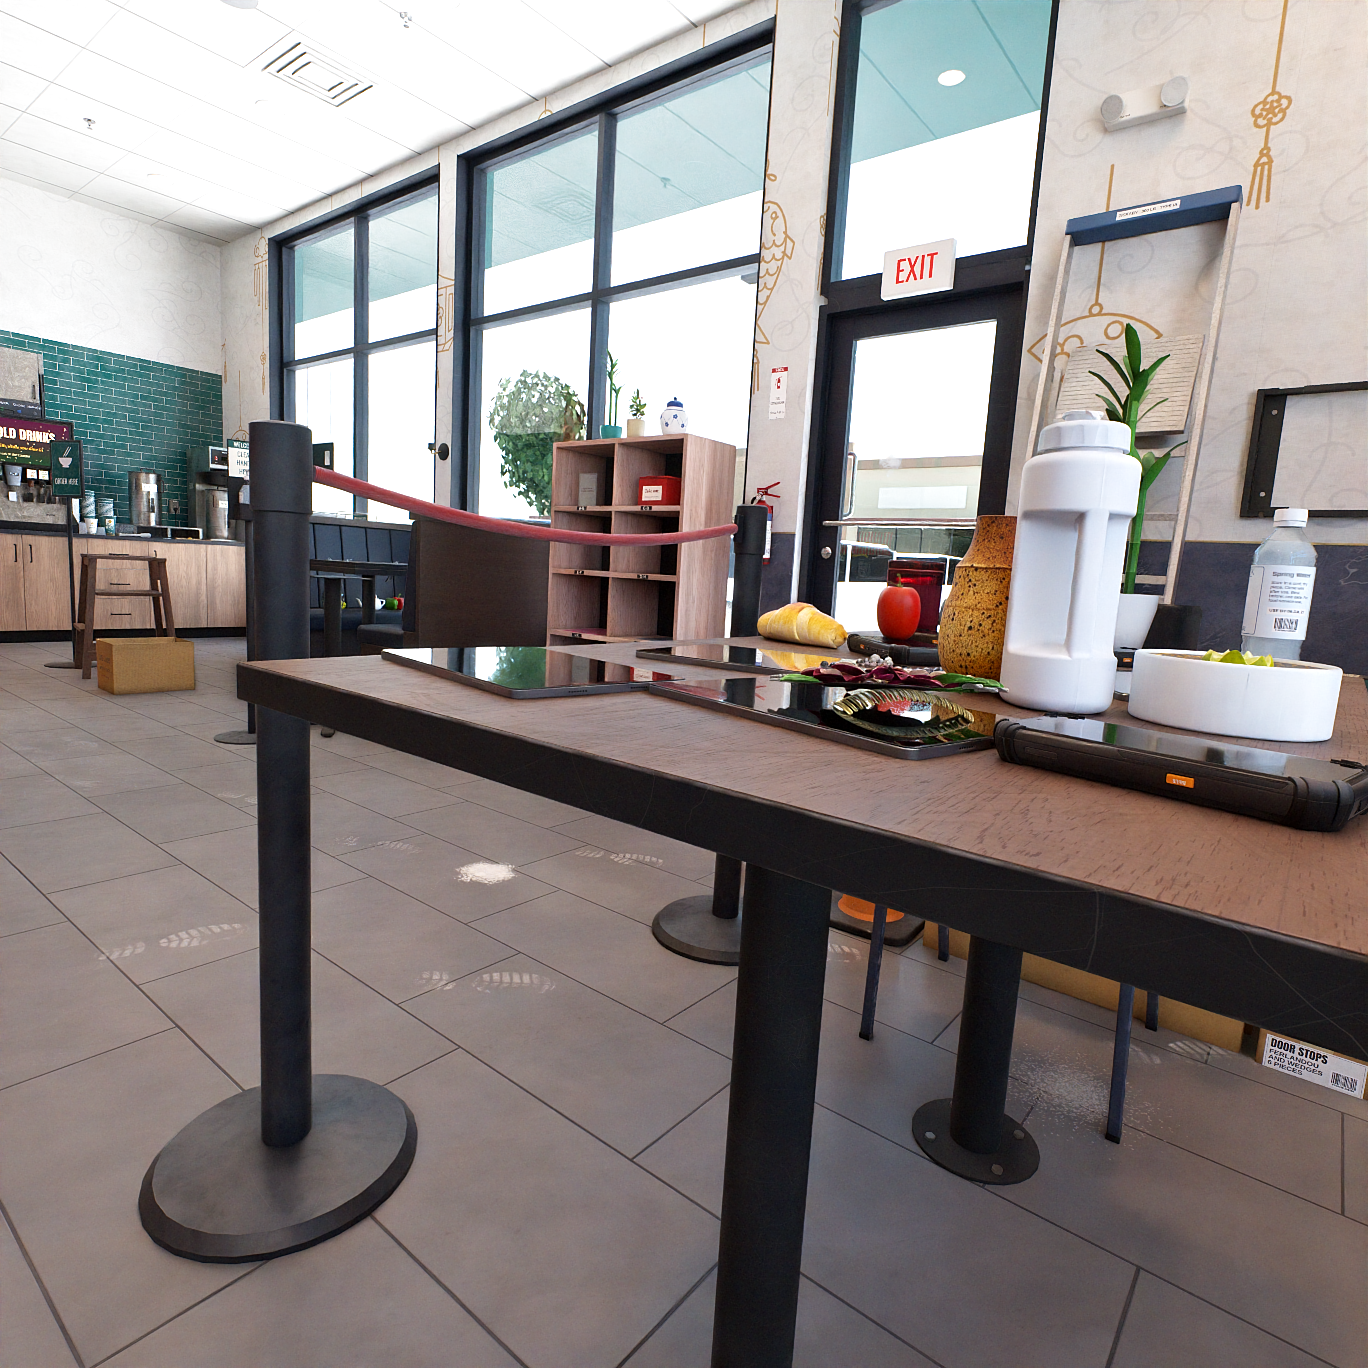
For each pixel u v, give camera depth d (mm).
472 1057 1417
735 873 1925
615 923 1980
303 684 619
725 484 4148
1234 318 2867
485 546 4350
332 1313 928
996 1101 1231
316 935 1831
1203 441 2949
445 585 4187
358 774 3167
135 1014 1488
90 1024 1449
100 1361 859
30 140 5808
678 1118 1291
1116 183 3064
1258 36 2773
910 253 3588
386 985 1637
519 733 471
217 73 4845
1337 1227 1143
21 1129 1185
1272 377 2812
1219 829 356
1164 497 3037
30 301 6675
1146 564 3078
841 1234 1081
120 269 7118
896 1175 1194
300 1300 942
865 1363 905
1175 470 3009
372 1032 1474
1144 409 2906
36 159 6099
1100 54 3068
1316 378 2739
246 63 4727
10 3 4311
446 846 2438
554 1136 1234
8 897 1932
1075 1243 1088
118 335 7167
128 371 7258
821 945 687
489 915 1984
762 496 4012
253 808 2686
